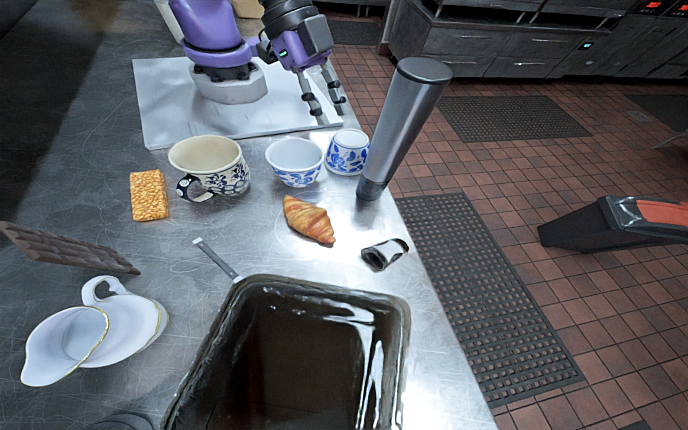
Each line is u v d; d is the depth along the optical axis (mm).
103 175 366
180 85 486
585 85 2719
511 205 1604
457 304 1197
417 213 1474
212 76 426
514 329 1162
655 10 1941
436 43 1865
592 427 989
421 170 1686
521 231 1496
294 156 388
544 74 2366
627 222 1037
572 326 1210
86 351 220
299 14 236
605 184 1828
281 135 457
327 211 376
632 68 2539
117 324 197
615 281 1377
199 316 278
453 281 1261
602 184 1824
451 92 2306
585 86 2705
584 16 2190
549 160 1910
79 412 225
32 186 343
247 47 411
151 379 243
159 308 239
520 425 966
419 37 1880
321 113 328
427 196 1557
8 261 287
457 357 285
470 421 254
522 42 1983
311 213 323
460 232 1435
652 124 2409
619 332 1218
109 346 192
